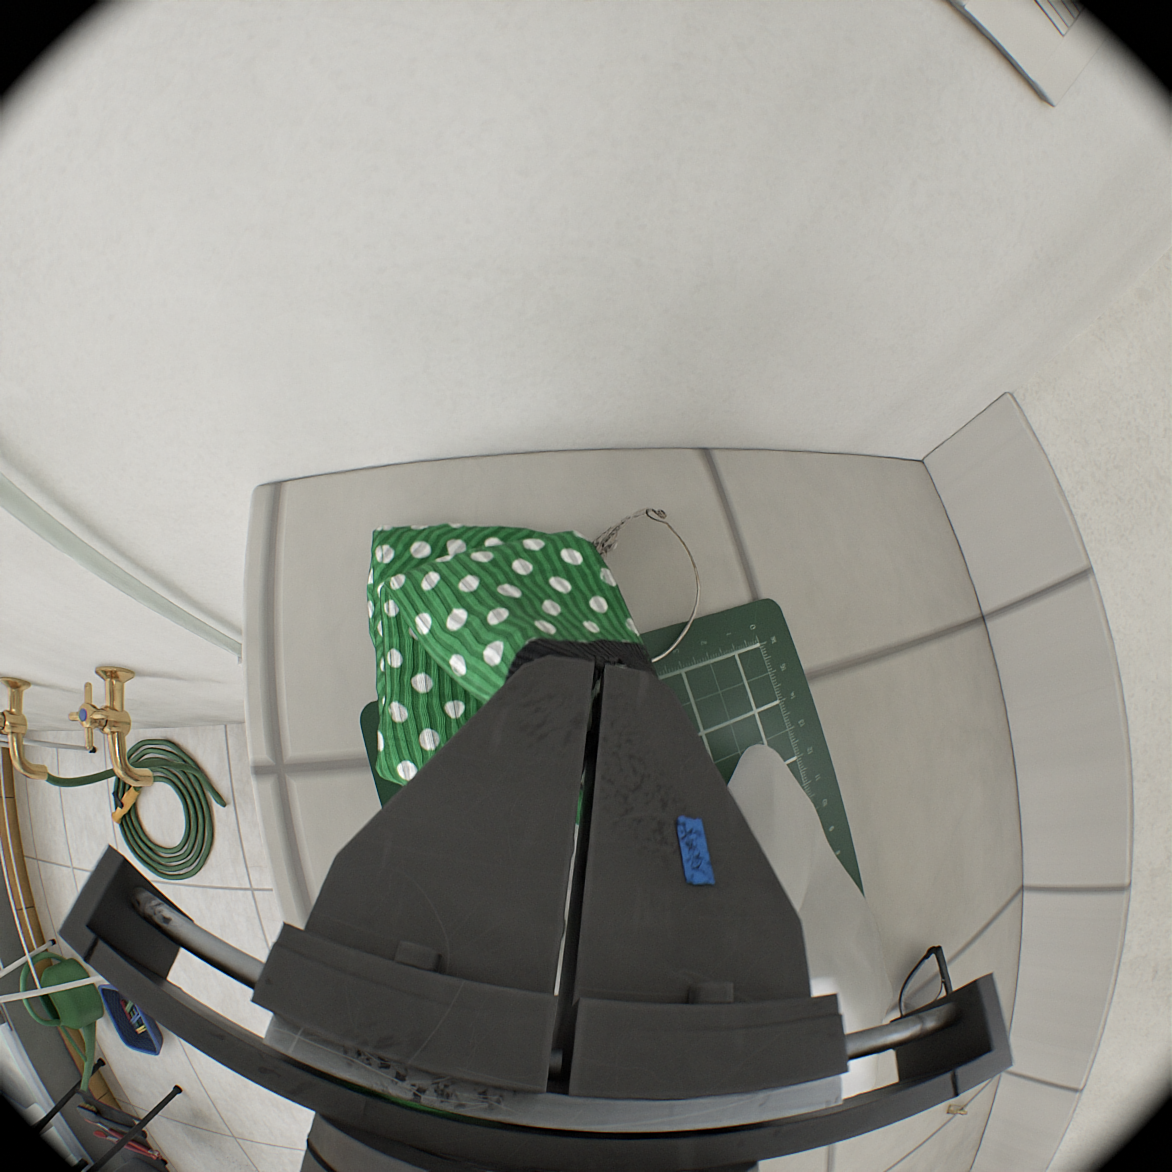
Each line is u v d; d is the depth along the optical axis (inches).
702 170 3.45
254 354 4.39
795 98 2.47
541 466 7.96
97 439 4.16
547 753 3.19
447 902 2.13
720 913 2.27
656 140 3.08
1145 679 4.95
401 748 5.39
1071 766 6.56
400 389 5.89
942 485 10.30
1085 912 4.97
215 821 29.30
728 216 4.06
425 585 5.64
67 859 21.47
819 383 7.37
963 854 7.25
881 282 4.99
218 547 8.16
